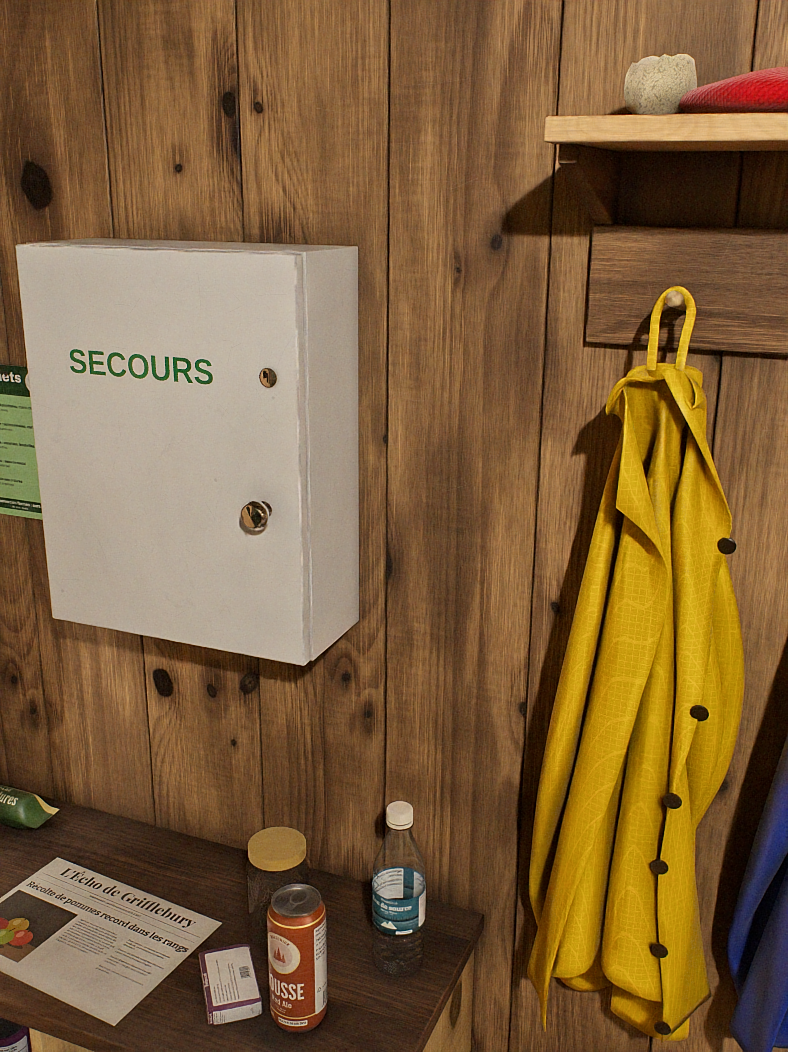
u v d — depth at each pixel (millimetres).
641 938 1096
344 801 1426
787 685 1148
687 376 951
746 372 1073
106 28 1236
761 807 1200
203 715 1478
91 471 1238
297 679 1398
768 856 1043
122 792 1581
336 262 1145
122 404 1194
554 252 1111
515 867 1351
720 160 1026
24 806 1532
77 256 1160
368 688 1359
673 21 1007
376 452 1258
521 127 1089
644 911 1089
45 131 1307
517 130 1091
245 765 1474
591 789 1065
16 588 1546
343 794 1423
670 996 1116
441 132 1121
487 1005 1432
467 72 1094
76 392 1213
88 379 1202
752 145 884
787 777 1003
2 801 1541
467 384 1190
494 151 1106
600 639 1084
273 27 1159
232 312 1106
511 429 1186
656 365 983
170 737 1513
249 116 1199
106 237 1317
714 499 1001
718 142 836
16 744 1640
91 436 1223
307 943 1142
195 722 1487
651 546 997
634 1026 1232
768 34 980
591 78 1049
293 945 1139
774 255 1013
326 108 1162
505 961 1399
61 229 1339
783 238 1006
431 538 1263
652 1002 1205
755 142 830
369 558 1303
